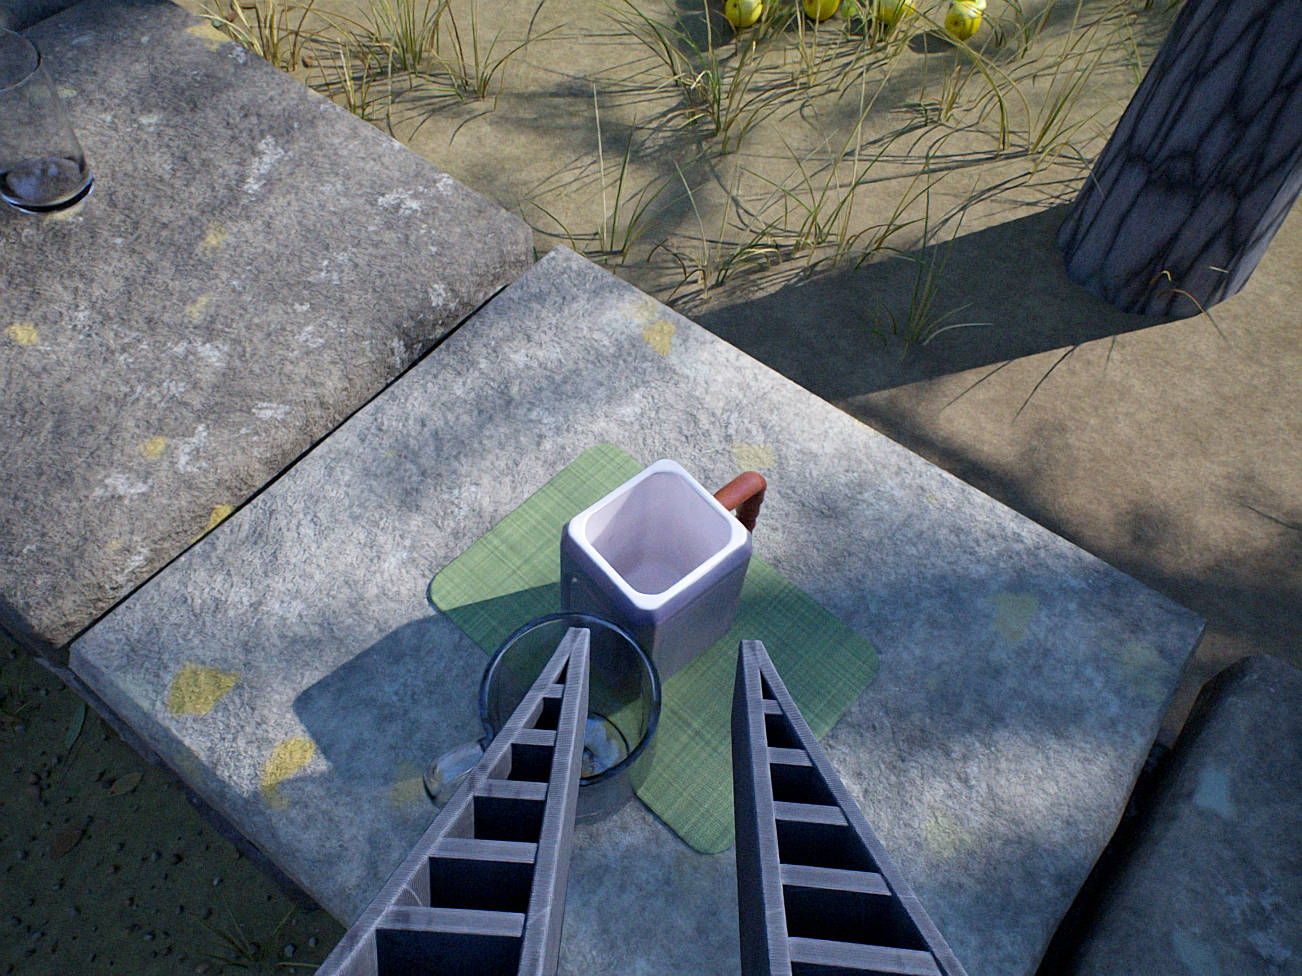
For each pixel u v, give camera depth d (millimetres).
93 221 805
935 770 598
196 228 807
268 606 638
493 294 835
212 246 798
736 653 630
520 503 684
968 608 655
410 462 699
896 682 626
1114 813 597
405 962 143
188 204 820
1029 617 653
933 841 577
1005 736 611
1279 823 593
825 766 168
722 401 737
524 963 136
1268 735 620
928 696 622
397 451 703
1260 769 609
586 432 718
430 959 143
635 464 702
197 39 925
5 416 706
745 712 179
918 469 711
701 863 565
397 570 654
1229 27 1411
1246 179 1549
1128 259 1720
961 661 635
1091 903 639
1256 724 623
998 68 2044
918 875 567
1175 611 660
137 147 851
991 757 604
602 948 541
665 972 537
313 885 565
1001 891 565
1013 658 638
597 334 767
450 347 755
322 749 592
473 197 840
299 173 845
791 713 178
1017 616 653
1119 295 1775
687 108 1985
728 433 722
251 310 766
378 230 815
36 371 728
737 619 642
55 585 642
